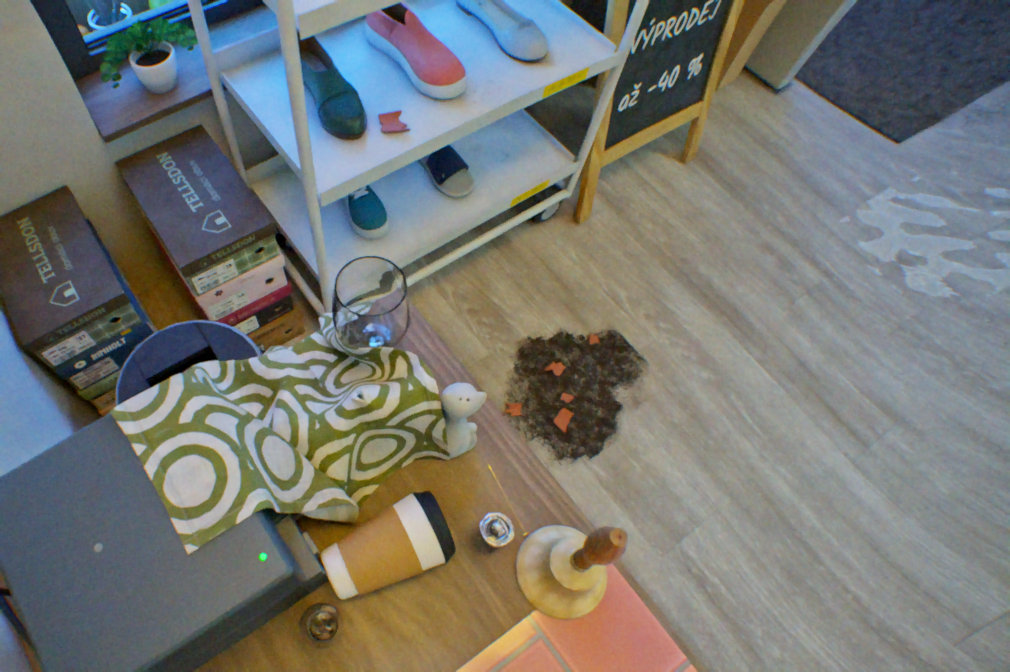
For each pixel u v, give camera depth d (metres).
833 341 1.580
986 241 1.735
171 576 0.398
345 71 1.161
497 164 1.492
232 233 1.128
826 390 1.515
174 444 0.435
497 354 1.534
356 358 0.571
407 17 1.091
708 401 1.493
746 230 1.733
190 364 1.259
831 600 1.290
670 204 1.764
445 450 0.560
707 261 1.678
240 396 0.559
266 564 0.403
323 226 1.395
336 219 1.405
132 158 1.204
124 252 1.439
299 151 0.905
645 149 1.858
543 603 0.518
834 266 1.690
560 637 0.515
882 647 1.255
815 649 1.246
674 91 1.556
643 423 1.463
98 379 1.227
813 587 1.301
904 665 1.244
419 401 0.494
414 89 1.143
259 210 1.153
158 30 1.163
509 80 1.162
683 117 1.652
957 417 1.492
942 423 1.484
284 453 0.486
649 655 0.510
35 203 1.158
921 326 1.609
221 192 1.170
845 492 1.398
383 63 1.174
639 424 1.462
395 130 1.082
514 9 1.265
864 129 1.939
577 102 1.938
